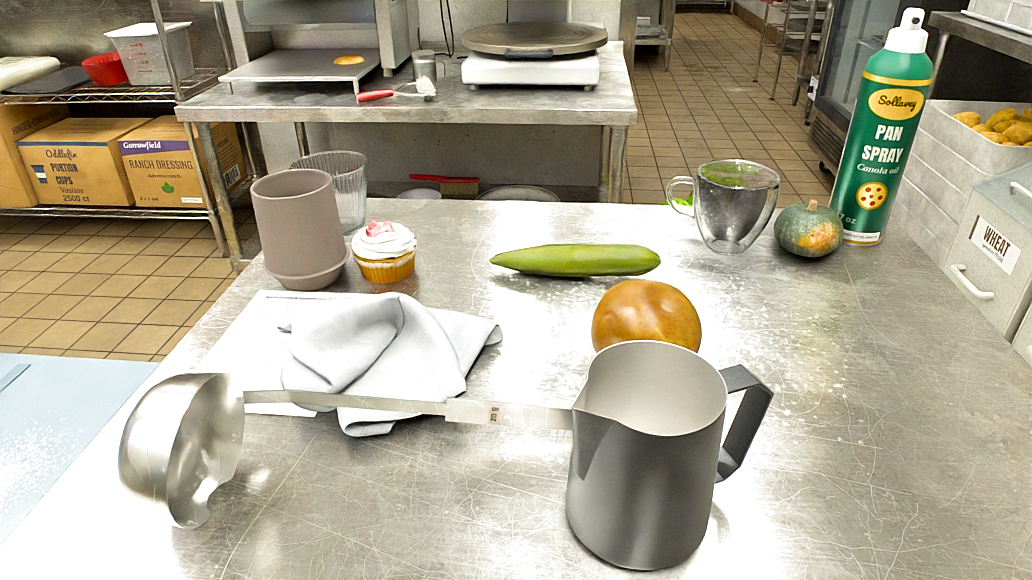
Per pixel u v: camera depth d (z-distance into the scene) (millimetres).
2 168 2406
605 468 339
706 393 371
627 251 628
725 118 3990
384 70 2029
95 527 400
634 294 497
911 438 456
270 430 475
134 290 2310
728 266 675
